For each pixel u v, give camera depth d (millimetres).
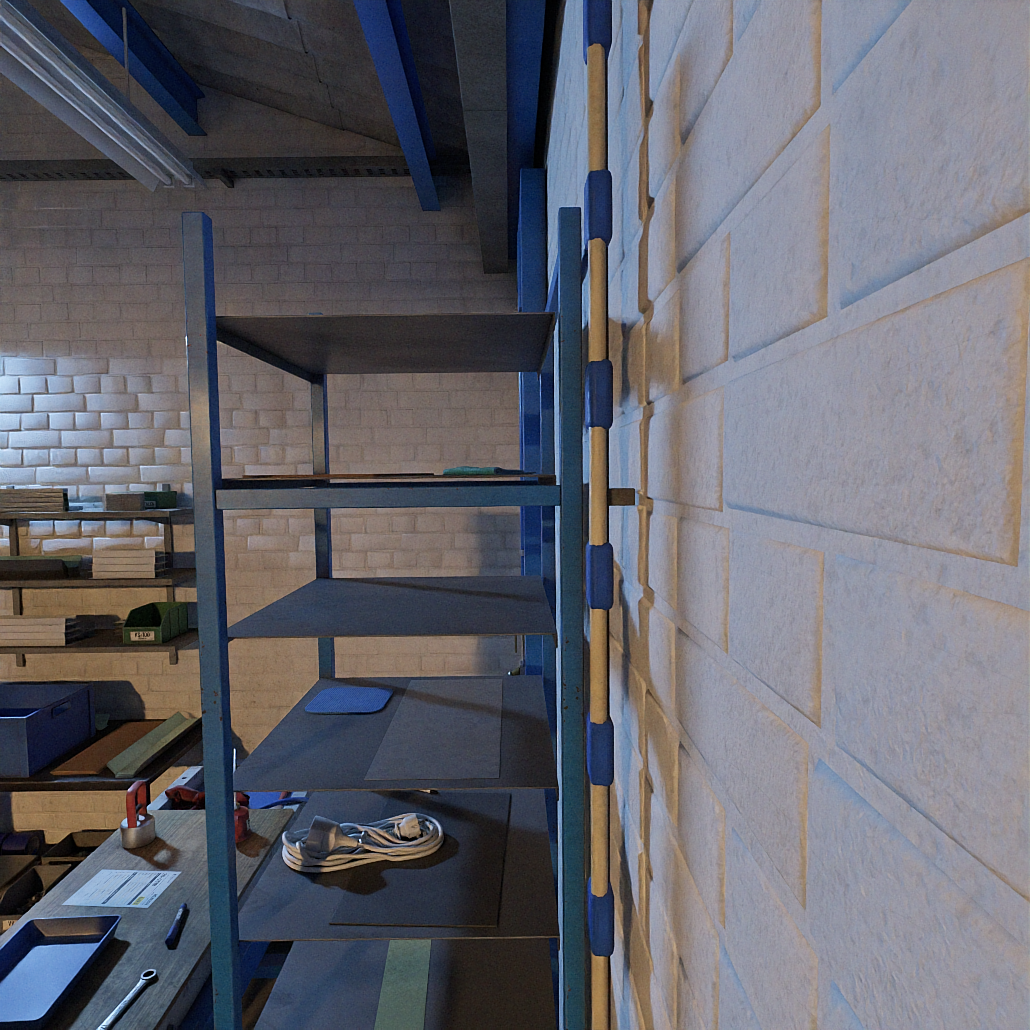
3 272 2946
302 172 2849
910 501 196
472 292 2954
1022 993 154
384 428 2989
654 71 522
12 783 2441
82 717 2783
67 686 2835
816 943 266
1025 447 155
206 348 942
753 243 317
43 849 3103
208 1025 1398
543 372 1528
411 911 1084
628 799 681
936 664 185
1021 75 151
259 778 1051
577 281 937
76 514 2666
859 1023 233
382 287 2951
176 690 3059
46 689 2836
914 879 194
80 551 3021
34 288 2950
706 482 396
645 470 571
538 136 2362
